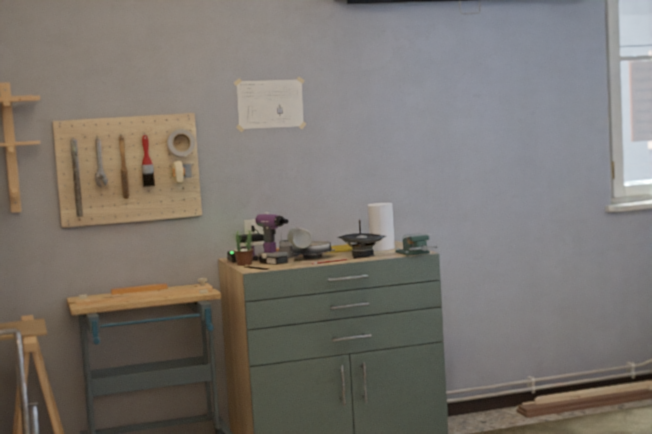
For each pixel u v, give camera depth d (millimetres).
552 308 5199
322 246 4428
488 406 5126
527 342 5173
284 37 4692
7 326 4145
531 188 5111
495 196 5058
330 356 4319
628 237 5292
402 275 4376
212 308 4697
